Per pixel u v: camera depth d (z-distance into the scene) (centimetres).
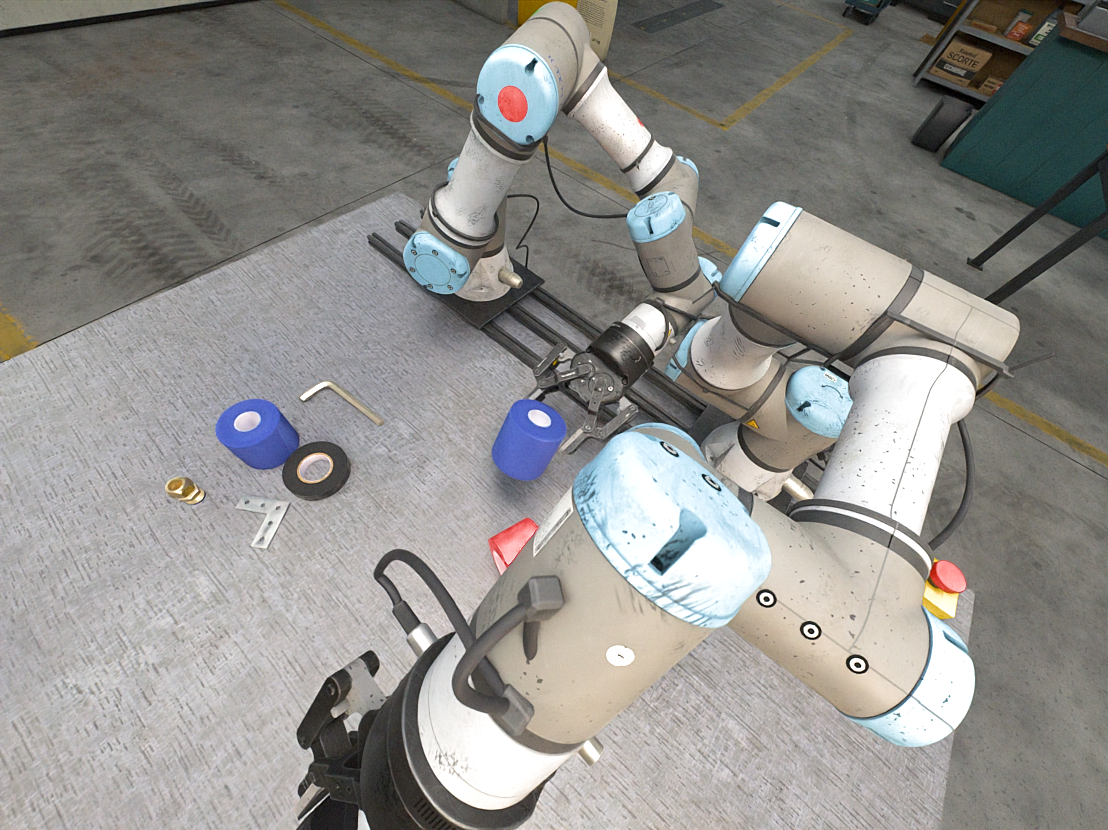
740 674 51.8
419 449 61.3
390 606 50.1
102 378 60.0
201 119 238.3
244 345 66.3
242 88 262.0
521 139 40.2
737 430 58.6
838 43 516.6
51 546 48.3
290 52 296.2
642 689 12.9
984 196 339.7
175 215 195.3
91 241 179.8
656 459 13.1
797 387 47.6
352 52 310.3
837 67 464.4
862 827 45.6
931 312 25.8
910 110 424.2
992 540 166.6
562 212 241.9
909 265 27.2
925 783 48.6
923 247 281.6
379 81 292.8
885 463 22.1
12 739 39.7
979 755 125.6
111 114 228.6
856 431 24.4
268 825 39.2
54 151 206.3
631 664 11.9
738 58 431.4
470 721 14.1
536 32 38.1
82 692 42.1
